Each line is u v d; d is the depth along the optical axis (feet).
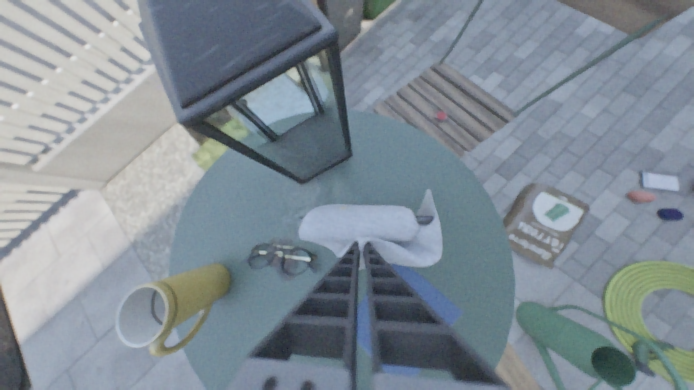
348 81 3.819
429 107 1.814
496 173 2.969
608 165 2.756
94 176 3.931
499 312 0.707
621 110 2.898
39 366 3.426
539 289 2.545
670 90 2.857
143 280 3.498
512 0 3.656
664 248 2.440
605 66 3.091
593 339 1.811
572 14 3.395
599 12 1.053
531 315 2.323
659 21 0.934
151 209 3.848
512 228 2.586
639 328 2.265
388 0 3.909
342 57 3.982
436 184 0.851
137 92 3.433
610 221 2.595
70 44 2.618
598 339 1.805
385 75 3.712
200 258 0.947
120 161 4.071
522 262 2.645
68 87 2.883
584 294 2.457
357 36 4.030
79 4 2.447
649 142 2.750
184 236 0.991
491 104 1.725
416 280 0.772
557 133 2.969
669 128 2.743
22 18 2.254
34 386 3.352
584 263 2.534
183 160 4.013
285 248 0.891
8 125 2.748
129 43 2.992
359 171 0.923
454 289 0.746
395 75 3.674
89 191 4.223
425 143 0.903
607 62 3.101
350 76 3.836
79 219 4.080
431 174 0.865
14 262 4.081
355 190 0.904
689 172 2.585
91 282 3.669
